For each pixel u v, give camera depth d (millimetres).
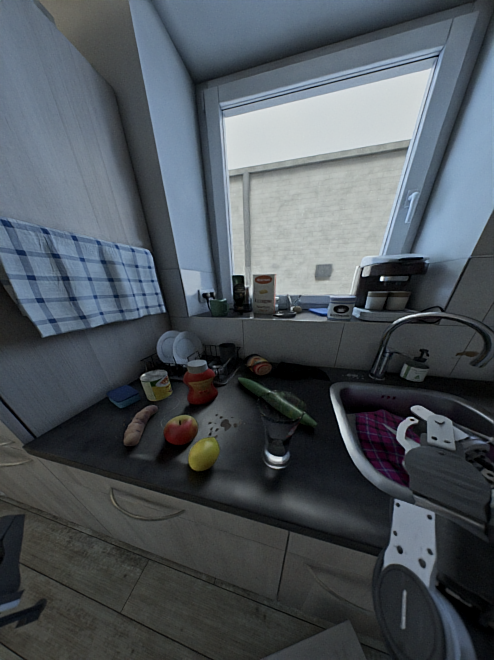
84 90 456
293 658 342
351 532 257
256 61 643
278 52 619
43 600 186
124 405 527
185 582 658
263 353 814
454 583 145
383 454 495
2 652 536
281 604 610
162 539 510
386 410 638
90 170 485
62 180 431
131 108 538
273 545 338
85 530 803
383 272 614
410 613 140
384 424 524
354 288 786
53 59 398
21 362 393
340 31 570
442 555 153
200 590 641
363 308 748
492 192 468
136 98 525
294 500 295
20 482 604
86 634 562
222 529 362
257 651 533
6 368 373
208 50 612
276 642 546
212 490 311
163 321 808
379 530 258
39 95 383
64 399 475
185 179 714
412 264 566
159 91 557
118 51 490
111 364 592
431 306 630
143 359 689
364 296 758
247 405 531
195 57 630
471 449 221
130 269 573
